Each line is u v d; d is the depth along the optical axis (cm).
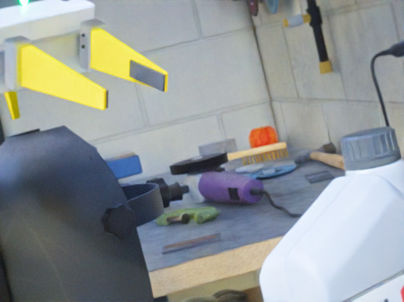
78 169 113.8
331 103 267.8
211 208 215.6
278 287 77.6
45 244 111.3
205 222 213.9
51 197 112.0
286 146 307.9
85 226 112.0
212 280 183.6
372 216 79.0
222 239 193.5
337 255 76.3
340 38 248.0
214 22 319.3
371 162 82.0
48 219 111.5
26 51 71.4
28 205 112.0
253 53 321.9
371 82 235.3
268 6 282.0
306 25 271.0
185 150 319.9
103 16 313.6
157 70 71.3
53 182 112.6
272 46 306.8
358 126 251.2
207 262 183.2
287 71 298.0
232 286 324.5
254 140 301.4
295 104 297.9
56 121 312.9
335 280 75.6
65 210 111.8
